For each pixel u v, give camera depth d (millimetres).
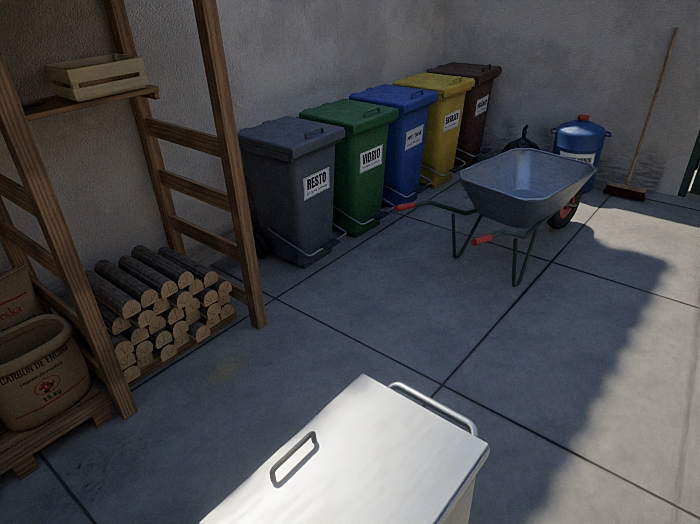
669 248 3480
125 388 2282
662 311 2886
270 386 2492
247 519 1080
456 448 1215
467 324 2851
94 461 2151
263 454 2150
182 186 2778
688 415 2244
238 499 1121
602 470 2025
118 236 2912
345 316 2956
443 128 4201
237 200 2446
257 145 3005
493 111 4918
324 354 2679
